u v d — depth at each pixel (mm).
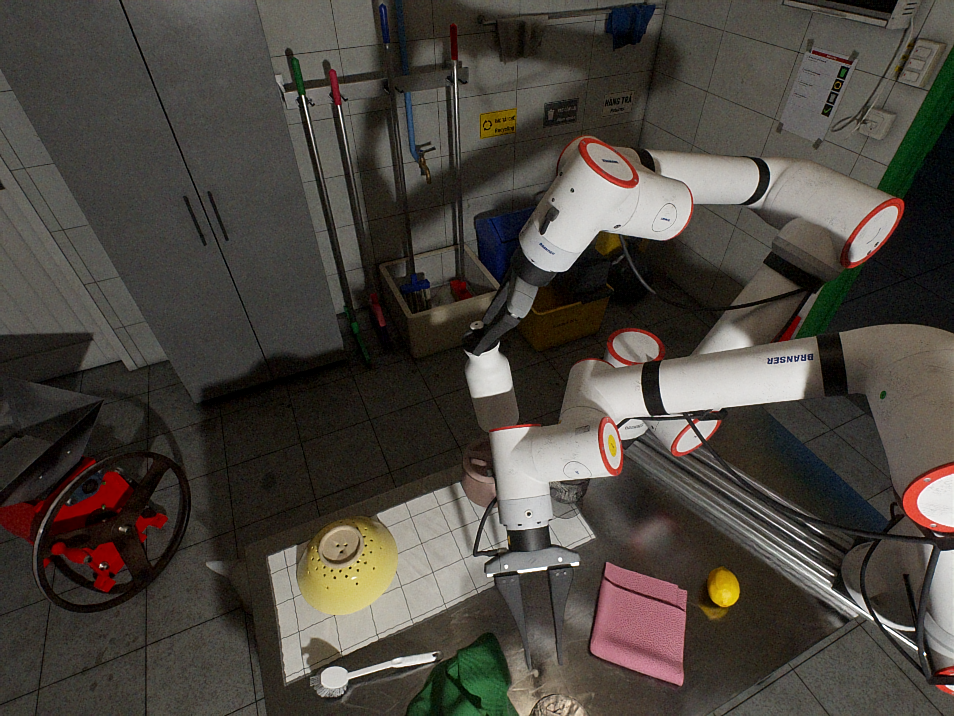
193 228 1763
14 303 2177
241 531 1880
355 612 910
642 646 854
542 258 625
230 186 1729
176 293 1882
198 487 2015
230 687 1517
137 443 2170
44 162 1834
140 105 1483
